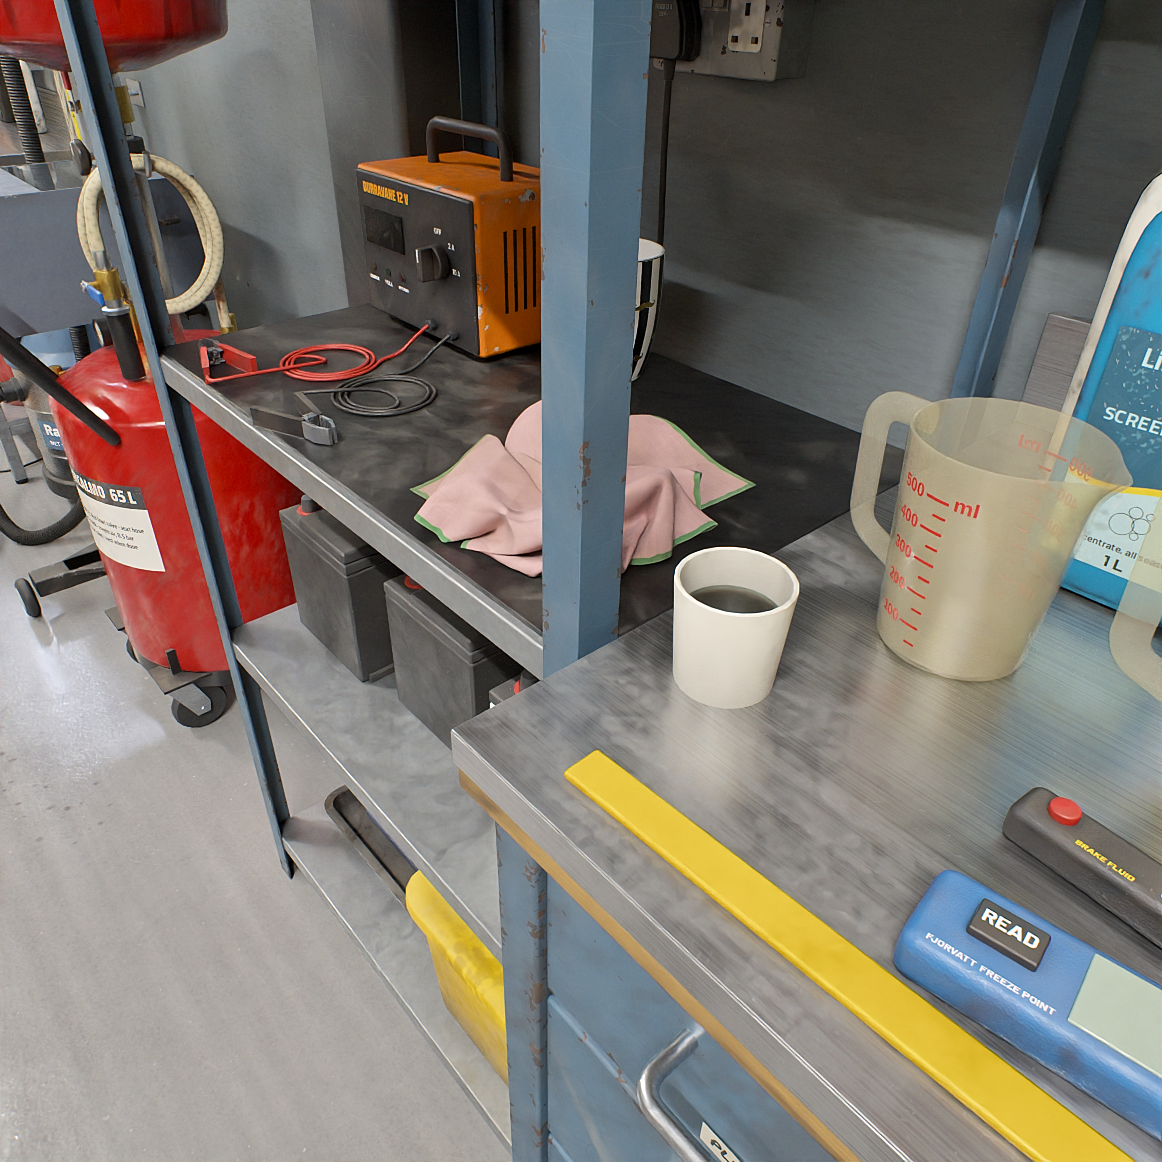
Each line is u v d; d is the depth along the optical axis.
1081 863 0.349
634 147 0.375
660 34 0.798
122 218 0.852
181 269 1.706
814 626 0.499
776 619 0.412
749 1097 0.379
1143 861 0.345
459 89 1.099
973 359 0.734
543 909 0.476
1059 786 0.403
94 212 1.245
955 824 0.384
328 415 0.810
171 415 0.966
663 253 0.826
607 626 0.515
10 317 1.554
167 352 0.934
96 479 1.415
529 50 1.027
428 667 0.951
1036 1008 0.291
